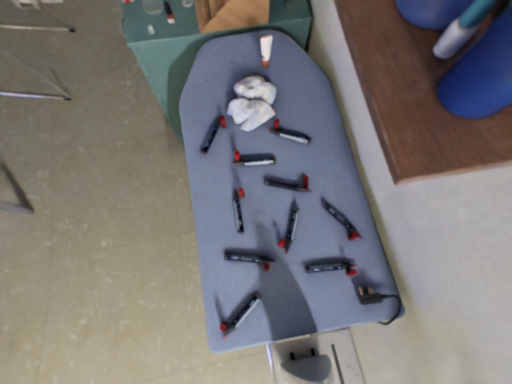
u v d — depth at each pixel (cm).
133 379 144.3
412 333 82.4
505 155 34.4
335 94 103.4
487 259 52.9
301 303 78.3
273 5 111.3
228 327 76.6
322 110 95.9
